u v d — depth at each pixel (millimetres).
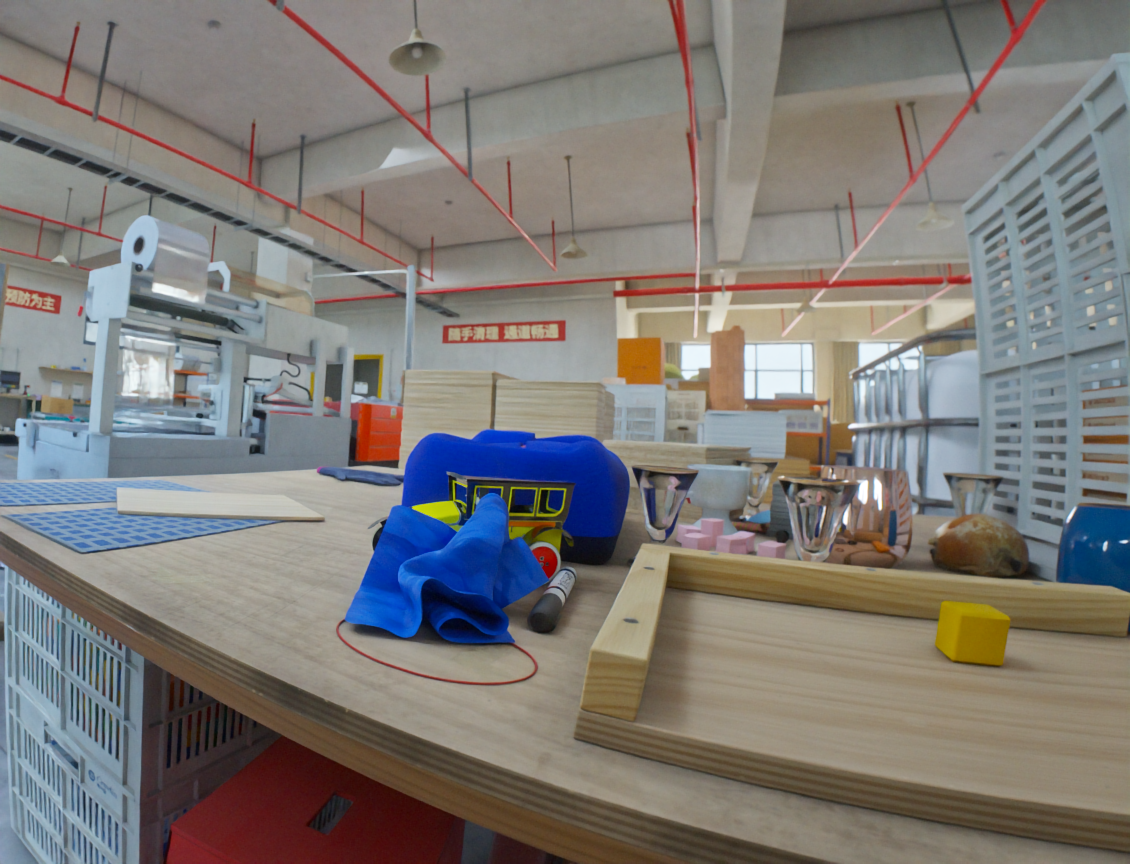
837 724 151
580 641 308
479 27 3614
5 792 977
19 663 867
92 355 10317
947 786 99
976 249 439
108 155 4977
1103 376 234
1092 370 331
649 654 196
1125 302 203
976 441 809
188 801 669
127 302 2139
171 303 2635
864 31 2388
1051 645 158
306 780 589
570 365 8365
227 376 2713
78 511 642
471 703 238
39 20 3874
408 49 2612
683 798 147
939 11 2019
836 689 178
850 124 3475
